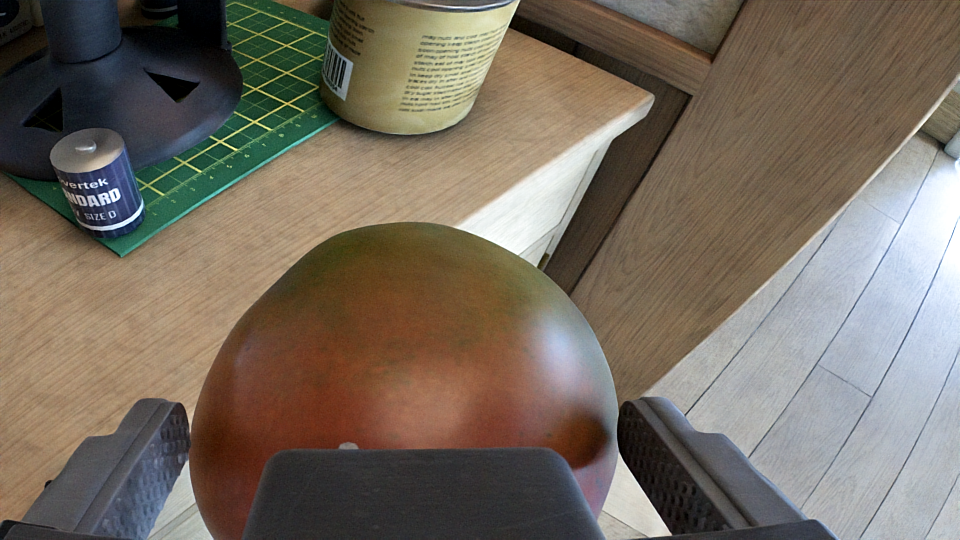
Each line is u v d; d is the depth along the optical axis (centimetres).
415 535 6.2
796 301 155.5
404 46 34.1
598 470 17.7
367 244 20.1
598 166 56.5
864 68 39.0
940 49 34.5
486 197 39.4
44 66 35.3
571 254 71.6
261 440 15.9
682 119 50.9
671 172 55.4
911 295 162.9
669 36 47.0
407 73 35.9
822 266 163.7
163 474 14.8
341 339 17.0
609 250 66.8
